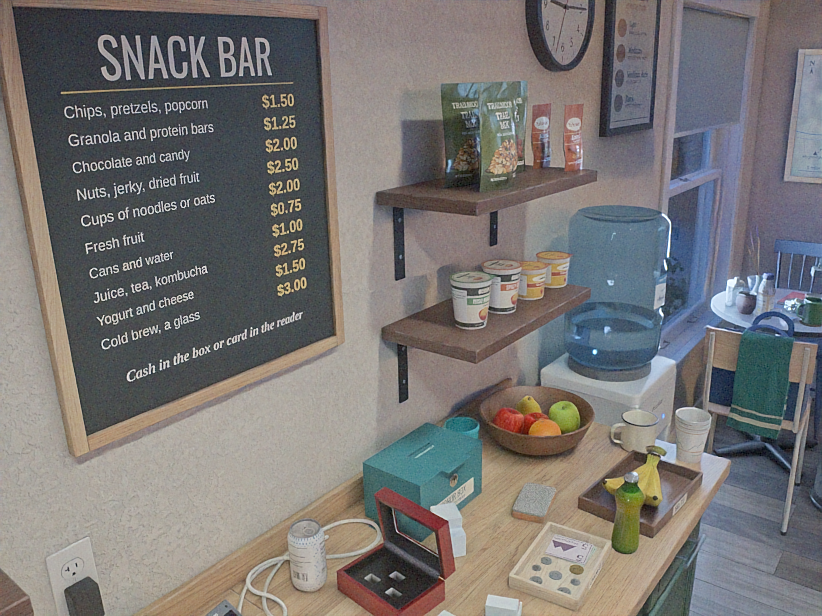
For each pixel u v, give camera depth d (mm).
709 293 3832
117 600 1112
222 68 1077
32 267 920
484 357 1396
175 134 1034
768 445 3364
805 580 2534
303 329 1315
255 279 1203
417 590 1224
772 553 2688
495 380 1961
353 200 1384
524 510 1456
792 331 2885
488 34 1644
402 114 1453
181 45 1015
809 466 3274
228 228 1140
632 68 2283
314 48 1214
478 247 1771
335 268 1343
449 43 1534
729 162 3593
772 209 3857
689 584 1735
